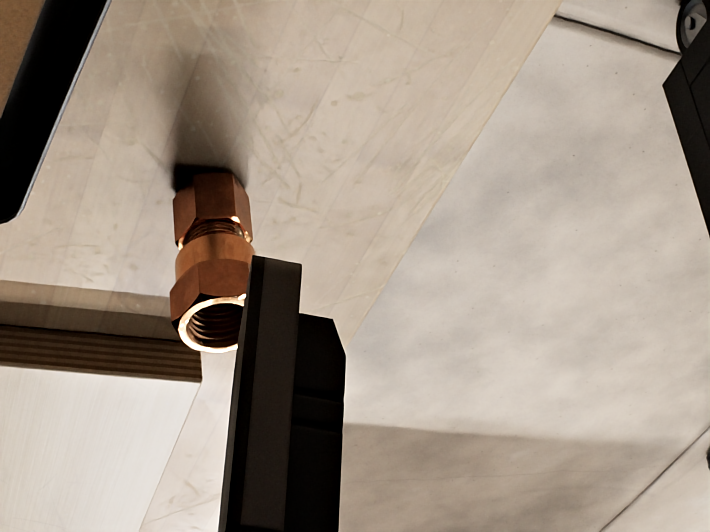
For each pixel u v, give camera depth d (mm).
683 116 1631
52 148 370
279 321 154
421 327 2330
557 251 2203
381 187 410
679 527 3312
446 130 393
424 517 2987
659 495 3118
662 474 3020
